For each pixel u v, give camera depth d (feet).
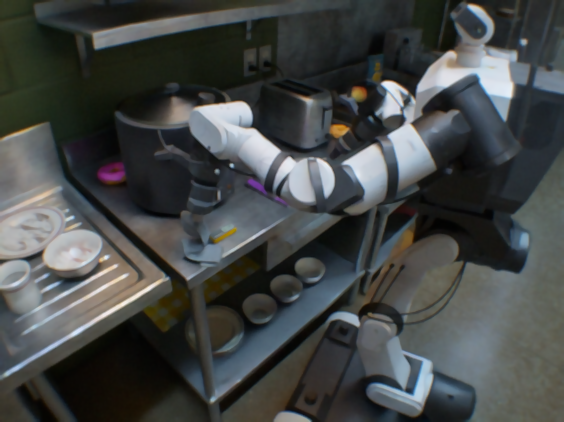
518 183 2.467
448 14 9.579
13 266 2.673
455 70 2.364
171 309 5.470
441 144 1.965
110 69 4.038
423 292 6.955
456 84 1.898
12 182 3.700
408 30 7.618
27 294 2.610
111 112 4.278
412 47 7.684
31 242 3.256
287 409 4.619
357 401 4.704
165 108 3.210
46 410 4.859
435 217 3.009
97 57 3.865
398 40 7.340
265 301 5.554
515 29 9.371
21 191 3.814
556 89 2.114
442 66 2.453
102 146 4.304
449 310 6.622
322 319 6.427
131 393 5.211
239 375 4.711
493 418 5.003
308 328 6.274
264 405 5.195
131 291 2.889
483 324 6.371
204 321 3.584
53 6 3.279
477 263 3.123
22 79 3.395
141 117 3.131
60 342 2.482
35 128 3.657
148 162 3.226
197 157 2.674
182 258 3.164
